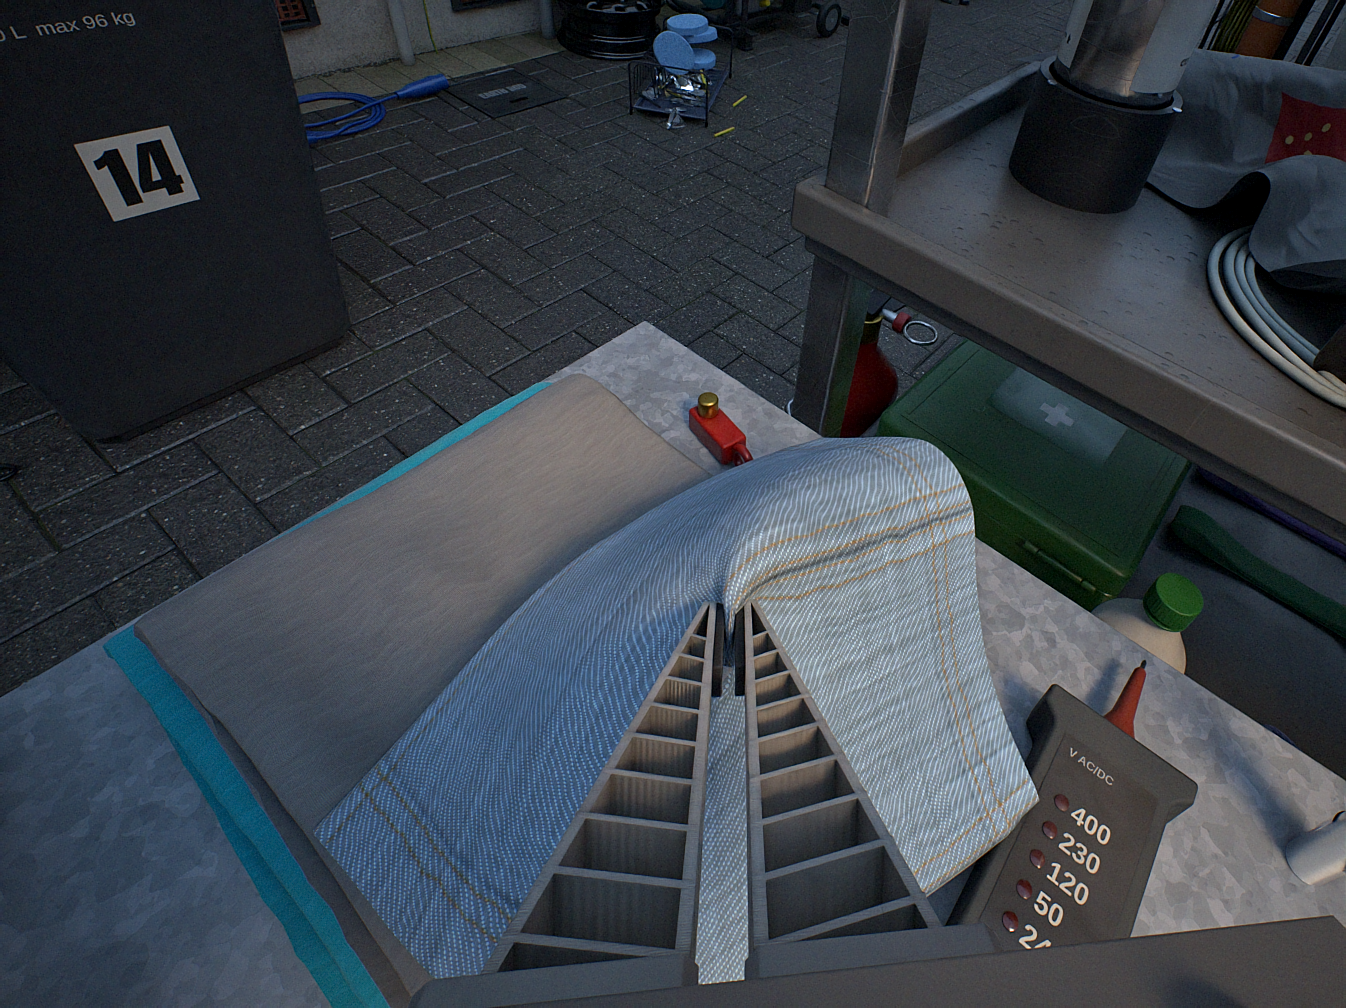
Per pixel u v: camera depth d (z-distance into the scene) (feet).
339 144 6.414
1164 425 1.111
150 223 3.461
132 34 3.047
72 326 3.433
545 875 0.287
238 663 0.746
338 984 0.650
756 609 0.567
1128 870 0.753
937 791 0.724
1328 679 2.103
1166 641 1.542
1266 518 2.530
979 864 0.773
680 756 0.380
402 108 7.040
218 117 3.451
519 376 4.714
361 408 4.338
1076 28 1.440
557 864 0.293
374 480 1.012
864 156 1.247
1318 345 1.331
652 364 1.313
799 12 9.931
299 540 0.855
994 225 1.478
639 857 0.317
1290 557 2.417
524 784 0.596
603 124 7.399
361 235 5.531
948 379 2.379
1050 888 0.731
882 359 2.685
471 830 0.606
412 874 0.611
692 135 7.513
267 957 0.671
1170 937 0.206
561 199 6.290
